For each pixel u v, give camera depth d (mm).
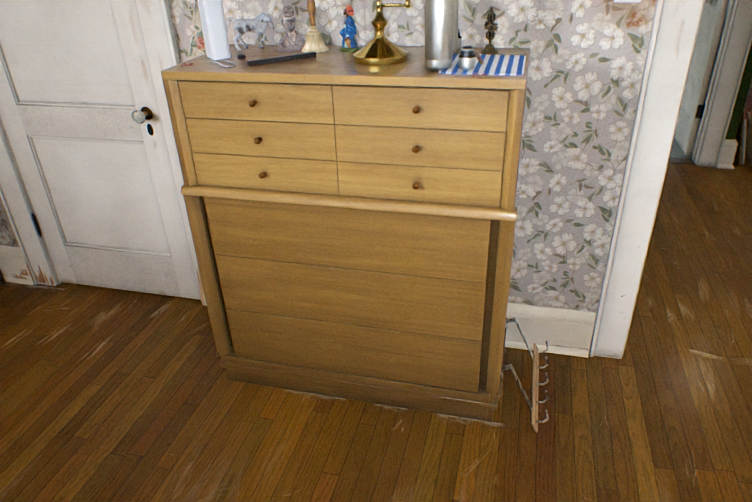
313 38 1697
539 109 1786
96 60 2100
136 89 2106
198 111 1599
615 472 1696
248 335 1958
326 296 1790
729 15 3387
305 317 1854
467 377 1810
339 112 1498
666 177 3625
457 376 1818
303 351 1930
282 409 1965
